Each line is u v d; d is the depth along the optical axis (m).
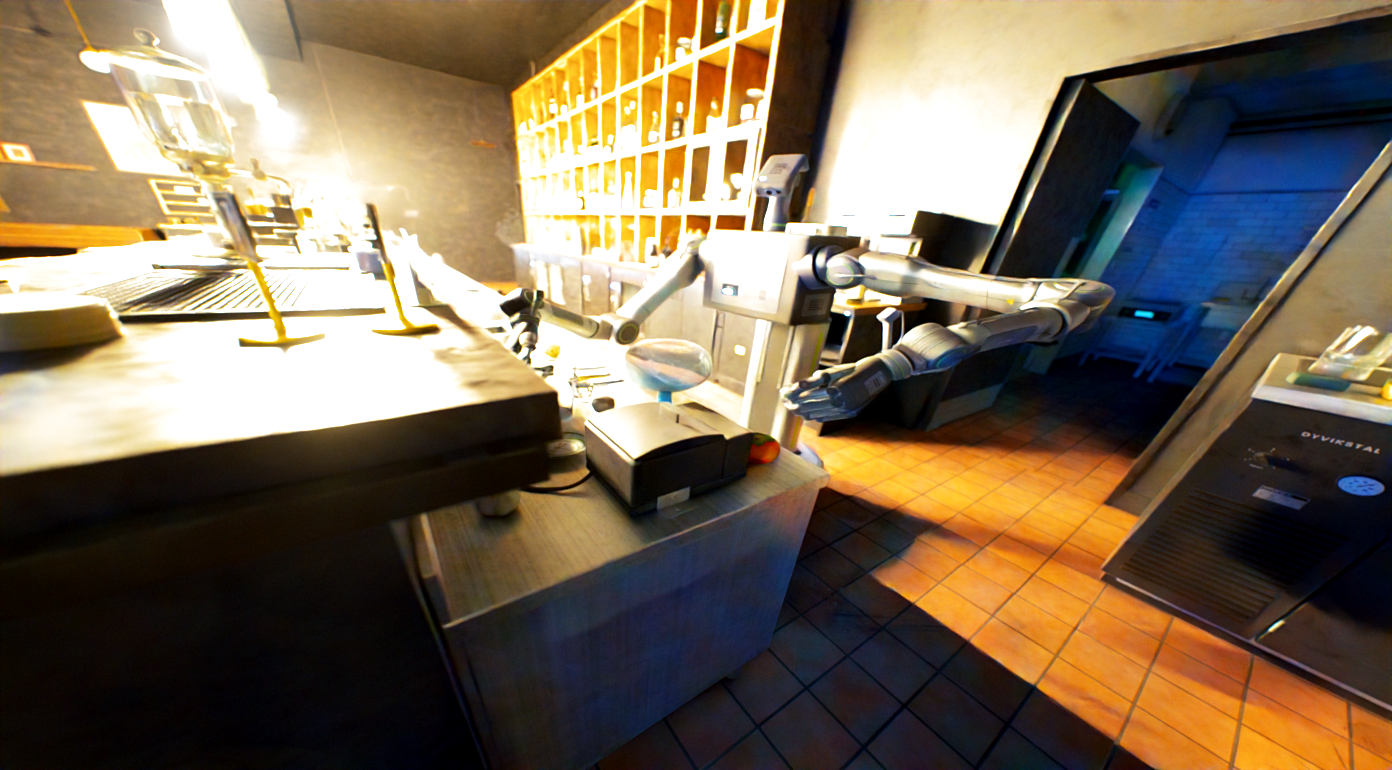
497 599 0.420
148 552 0.205
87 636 0.226
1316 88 2.852
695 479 0.586
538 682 0.517
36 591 0.189
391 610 0.325
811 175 2.564
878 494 1.781
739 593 0.722
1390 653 0.925
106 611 0.226
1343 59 2.186
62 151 4.465
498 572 0.452
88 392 0.263
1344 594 0.955
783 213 1.130
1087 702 0.995
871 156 2.253
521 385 0.320
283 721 0.318
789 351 1.395
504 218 7.025
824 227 1.192
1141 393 3.410
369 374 0.323
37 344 0.331
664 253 3.433
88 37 4.246
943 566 1.396
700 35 2.511
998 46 1.738
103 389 0.269
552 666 0.517
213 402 0.261
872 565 1.381
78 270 0.700
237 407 0.256
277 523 0.231
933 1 1.876
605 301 3.926
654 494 0.552
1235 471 1.040
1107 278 3.528
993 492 1.851
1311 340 1.316
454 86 5.924
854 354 2.083
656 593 0.572
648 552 0.510
